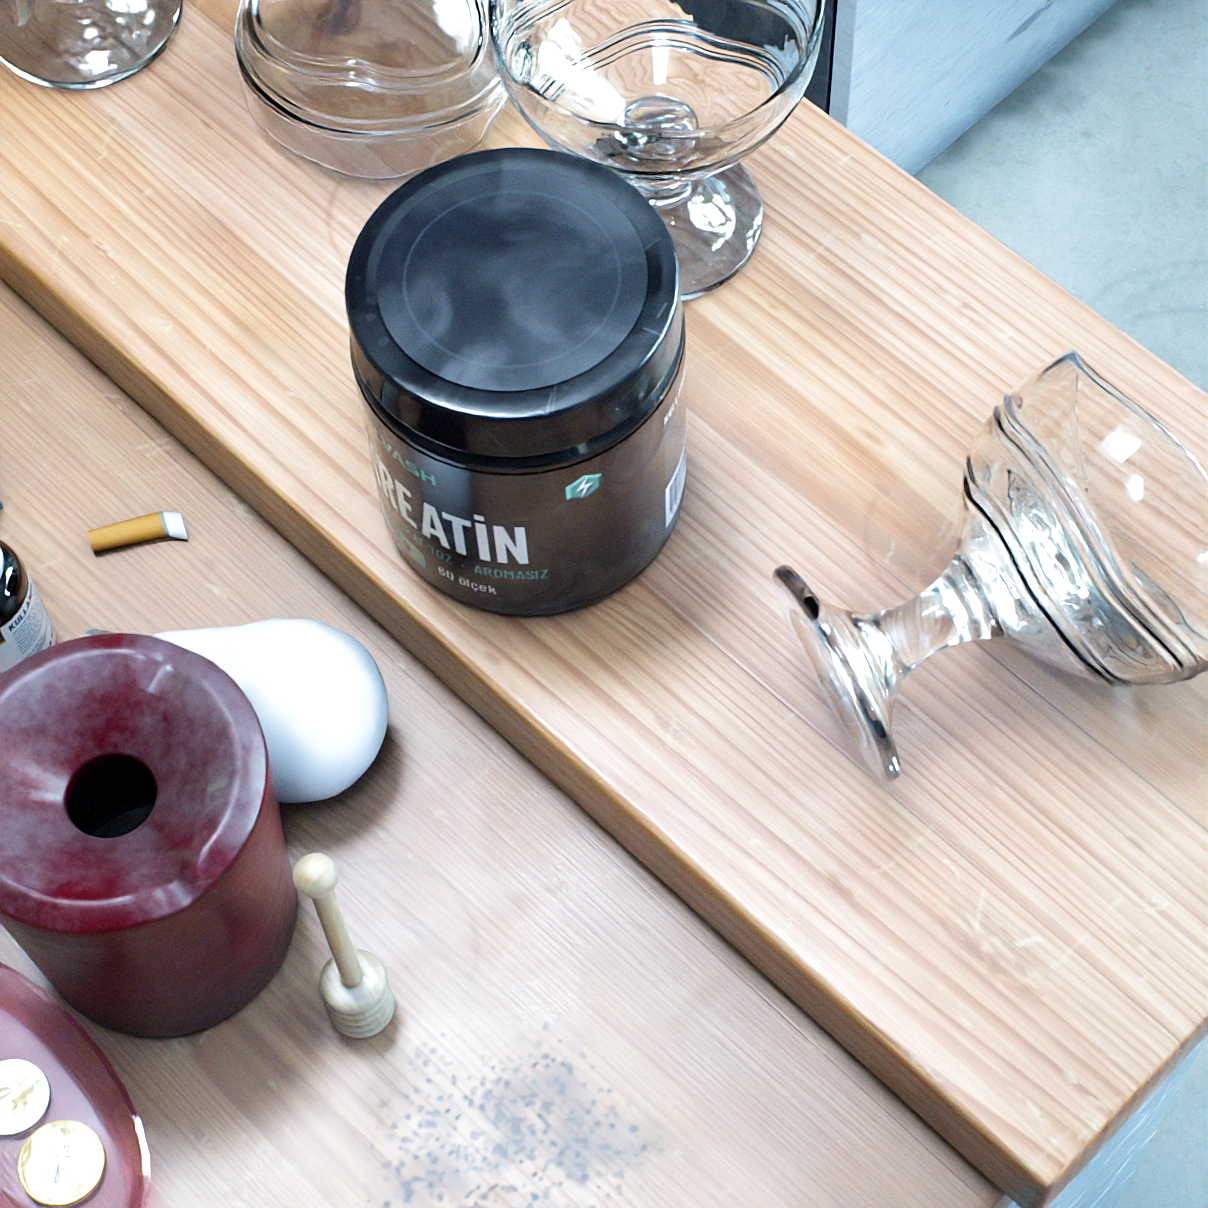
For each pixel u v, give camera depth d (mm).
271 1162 759
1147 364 847
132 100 915
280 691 772
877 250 873
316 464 837
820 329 858
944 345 853
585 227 736
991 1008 739
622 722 788
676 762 781
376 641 844
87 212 891
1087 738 781
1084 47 2000
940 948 749
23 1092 767
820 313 861
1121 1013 738
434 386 711
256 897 728
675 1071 769
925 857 763
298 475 835
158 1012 752
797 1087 765
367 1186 754
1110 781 774
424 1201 752
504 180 745
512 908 796
